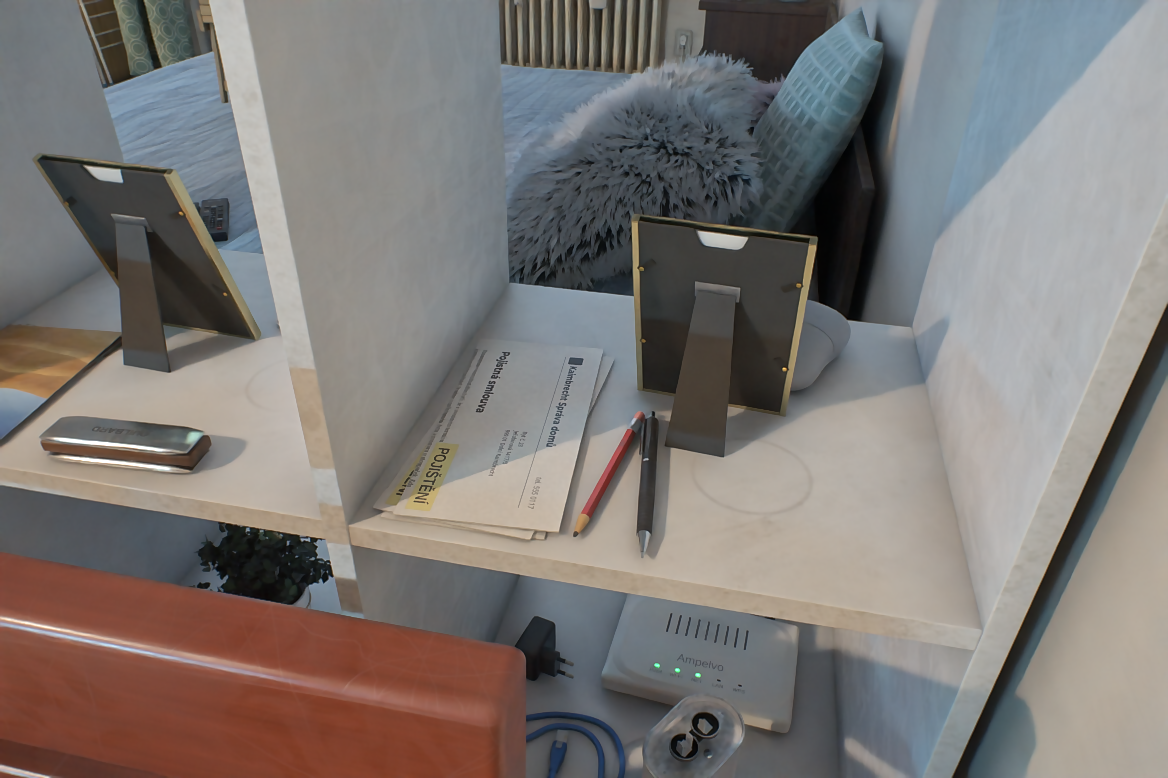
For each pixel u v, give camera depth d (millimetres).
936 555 474
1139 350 331
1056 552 439
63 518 754
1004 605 415
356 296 458
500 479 516
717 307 514
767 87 1738
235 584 776
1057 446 365
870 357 656
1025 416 409
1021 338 429
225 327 655
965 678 448
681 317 540
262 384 606
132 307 604
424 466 525
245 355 639
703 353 526
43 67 671
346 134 423
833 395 610
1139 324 325
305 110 383
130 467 519
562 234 1264
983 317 500
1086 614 395
